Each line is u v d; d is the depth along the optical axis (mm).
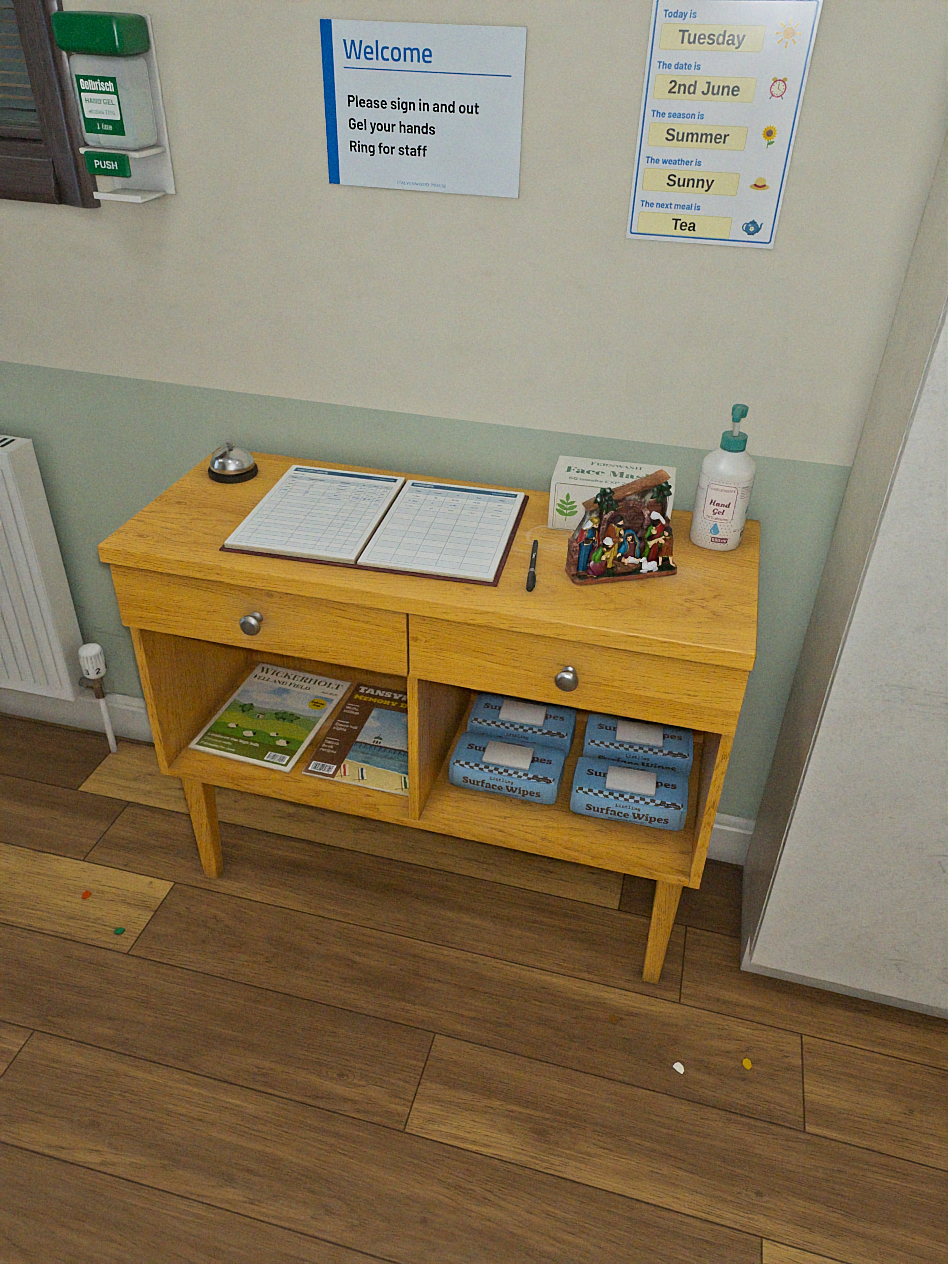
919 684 1310
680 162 1349
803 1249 1413
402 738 1831
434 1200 1452
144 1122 1541
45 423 1883
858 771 1413
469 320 1550
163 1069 1614
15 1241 1400
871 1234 1432
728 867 2008
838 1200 1469
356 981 1760
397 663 1453
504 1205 1449
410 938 1840
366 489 1611
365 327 1603
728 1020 1713
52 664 2102
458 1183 1473
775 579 1656
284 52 1410
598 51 1307
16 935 1831
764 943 1656
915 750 1368
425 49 1356
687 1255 1401
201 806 1829
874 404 1393
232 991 1738
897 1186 1489
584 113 1350
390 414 1677
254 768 1760
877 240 1341
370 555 1432
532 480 1674
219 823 2079
